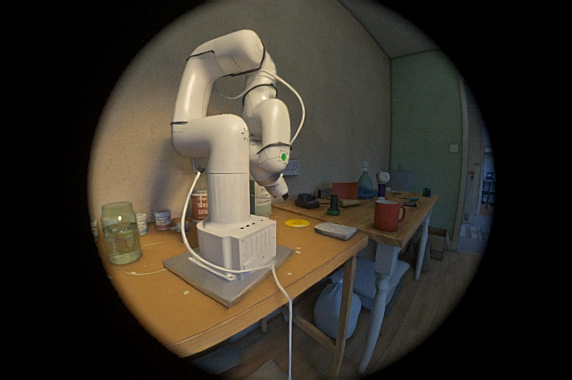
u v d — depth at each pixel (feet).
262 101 1.288
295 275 1.048
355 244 1.513
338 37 4.304
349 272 1.717
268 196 2.278
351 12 4.677
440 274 4.680
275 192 1.586
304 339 2.969
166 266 1.042
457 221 5.894
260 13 2.677
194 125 1.025
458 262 5.170
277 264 1.111
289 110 3.367
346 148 4.966
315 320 3.323
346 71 4.670
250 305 0.795
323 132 4.165
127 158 1.762
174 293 0.829
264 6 2.705
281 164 1.306
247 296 0.857
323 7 3.796
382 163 7.090
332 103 4.319
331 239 1.581
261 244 1.056
